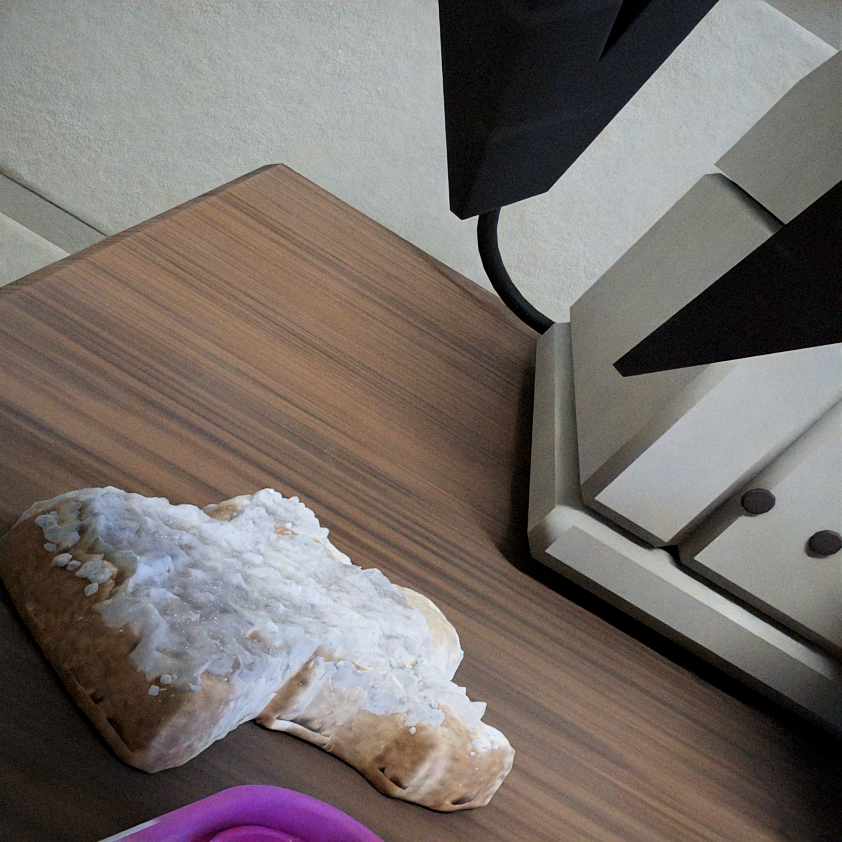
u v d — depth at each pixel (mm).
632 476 268
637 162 524
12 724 152
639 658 275
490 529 292
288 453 265
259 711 176
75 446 217
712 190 399
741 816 238
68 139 537
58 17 523
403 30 515
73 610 163
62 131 536
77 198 544
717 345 107
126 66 526
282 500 211
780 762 270
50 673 163
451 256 541
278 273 375
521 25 103
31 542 172
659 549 276
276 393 291
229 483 238
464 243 539
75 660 161
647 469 267
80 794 148
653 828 215
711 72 512
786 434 263
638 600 276
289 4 515
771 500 266
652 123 519
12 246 552
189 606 164
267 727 177
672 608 276
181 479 229
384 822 175
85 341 257
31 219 549
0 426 209
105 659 159
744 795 246
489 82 109
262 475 249
